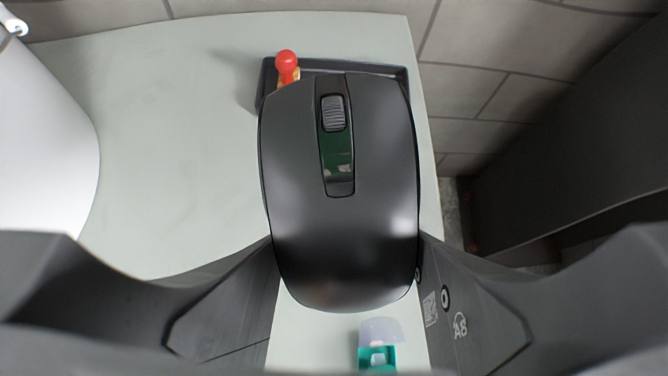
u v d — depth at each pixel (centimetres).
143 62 42.3
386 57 43.4
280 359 31.0
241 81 41.3
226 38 43.8
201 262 33.9
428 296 11.3
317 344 31.6
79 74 41.8
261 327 11.0
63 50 43.5
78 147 31.7
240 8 47.4
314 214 11.4
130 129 38.7
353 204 11.3
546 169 69.7
